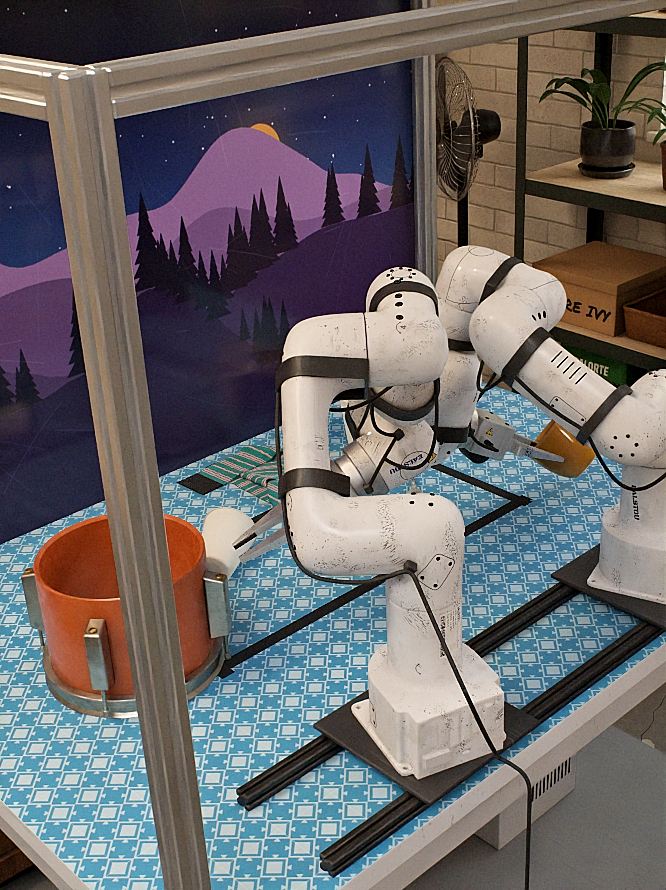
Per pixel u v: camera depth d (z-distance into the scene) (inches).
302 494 47.06
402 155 83.17
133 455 32.90
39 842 48.81
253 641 60.20
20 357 67.31
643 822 80.40
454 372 60.57
